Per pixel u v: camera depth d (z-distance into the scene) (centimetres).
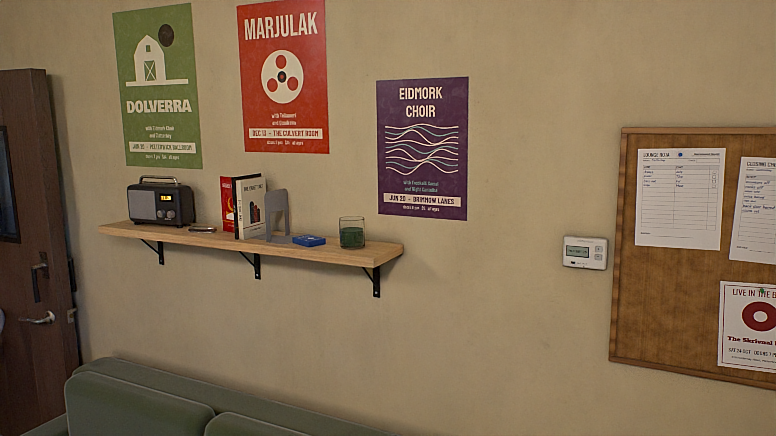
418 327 185.8
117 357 260.7
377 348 194.4
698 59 138.2
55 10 242.2
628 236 150.7
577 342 162.7
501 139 163.4
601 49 147.7
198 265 227.5
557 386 167.4
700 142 139.8
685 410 152.3
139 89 226.7
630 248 151.0
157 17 216.2
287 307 209.8
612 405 161.0
